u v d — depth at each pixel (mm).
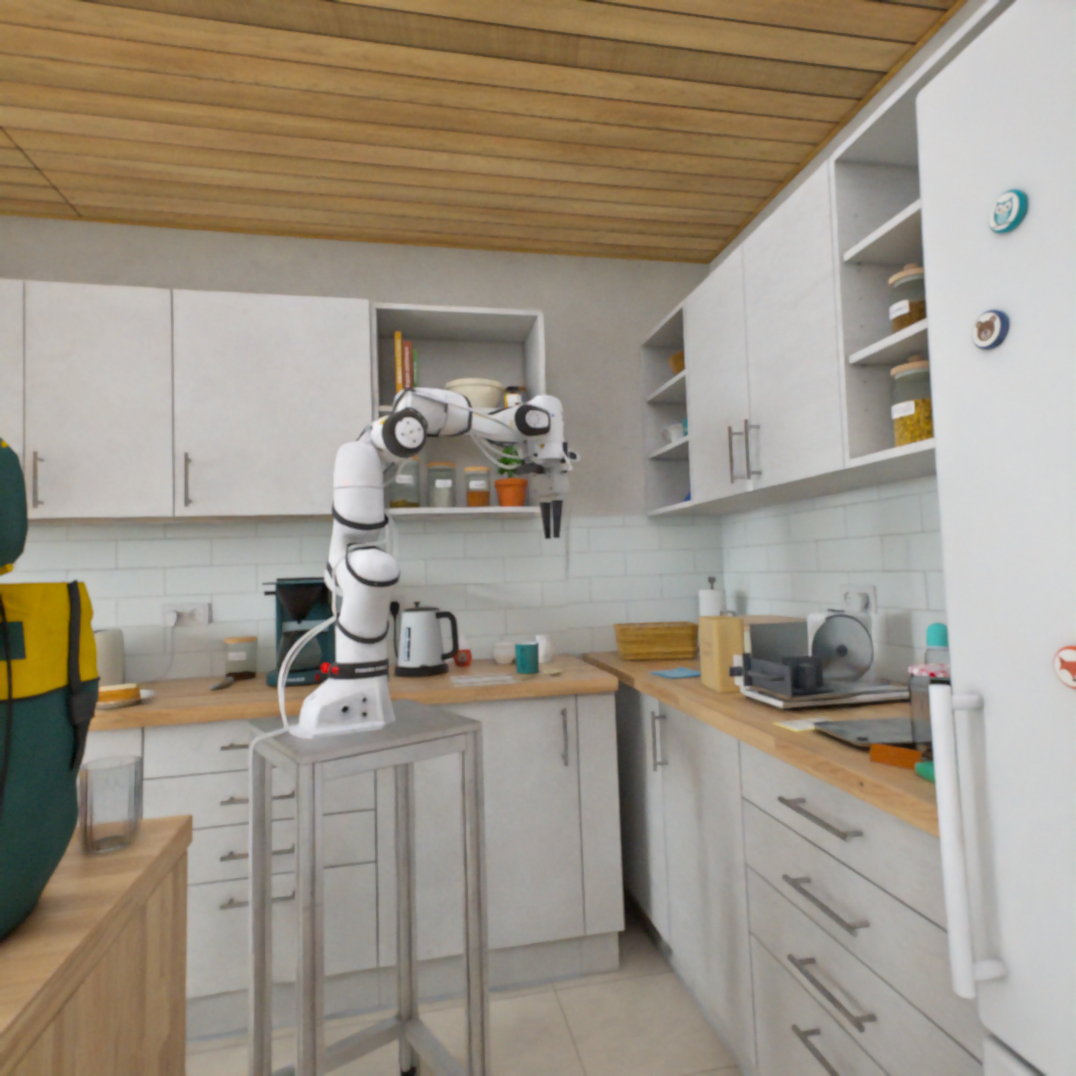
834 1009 1209
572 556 2689
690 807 1789
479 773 1469
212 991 1821
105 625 2335
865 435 1523
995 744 783
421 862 1946
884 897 1074
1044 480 717
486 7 1560
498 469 2446
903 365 1431
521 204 2382
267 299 2196
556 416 1855
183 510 2107
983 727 799
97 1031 664
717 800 1633
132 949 747
